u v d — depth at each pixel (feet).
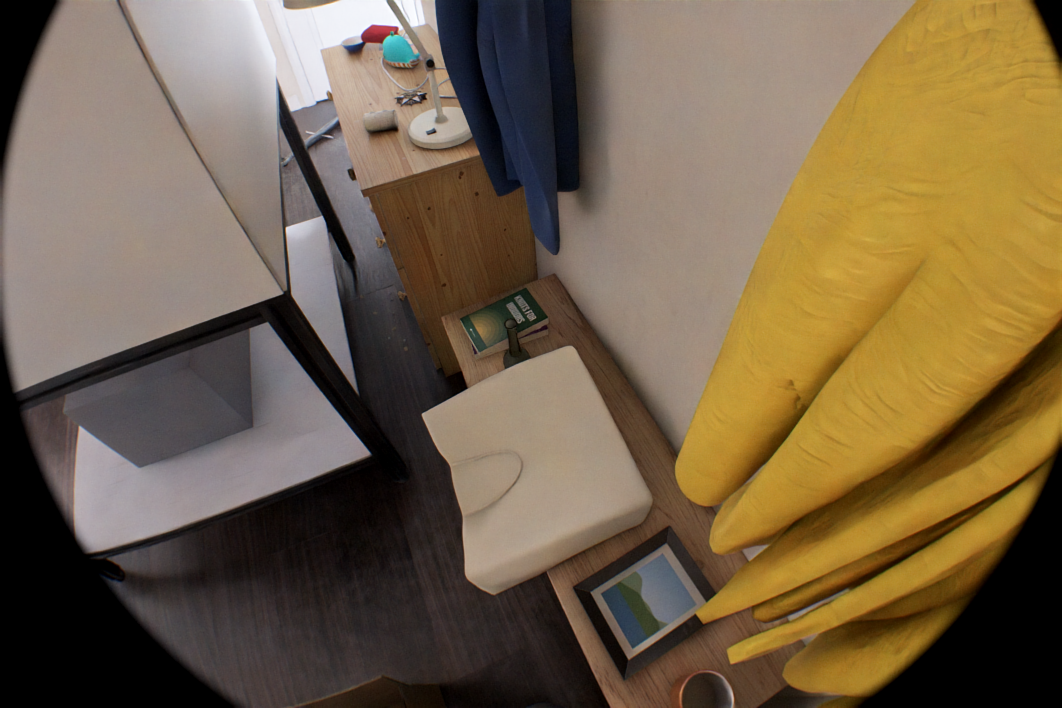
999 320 0.559
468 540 2.586
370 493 4.296
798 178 1.178
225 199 1.943
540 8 1.932
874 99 0.873
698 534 2.660
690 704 2.050
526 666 3.308
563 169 2.782
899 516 0.760
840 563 0.929
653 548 2.574
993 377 0.596
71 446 4.551
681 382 2.627
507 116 2.628
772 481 1.085
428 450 4.580
